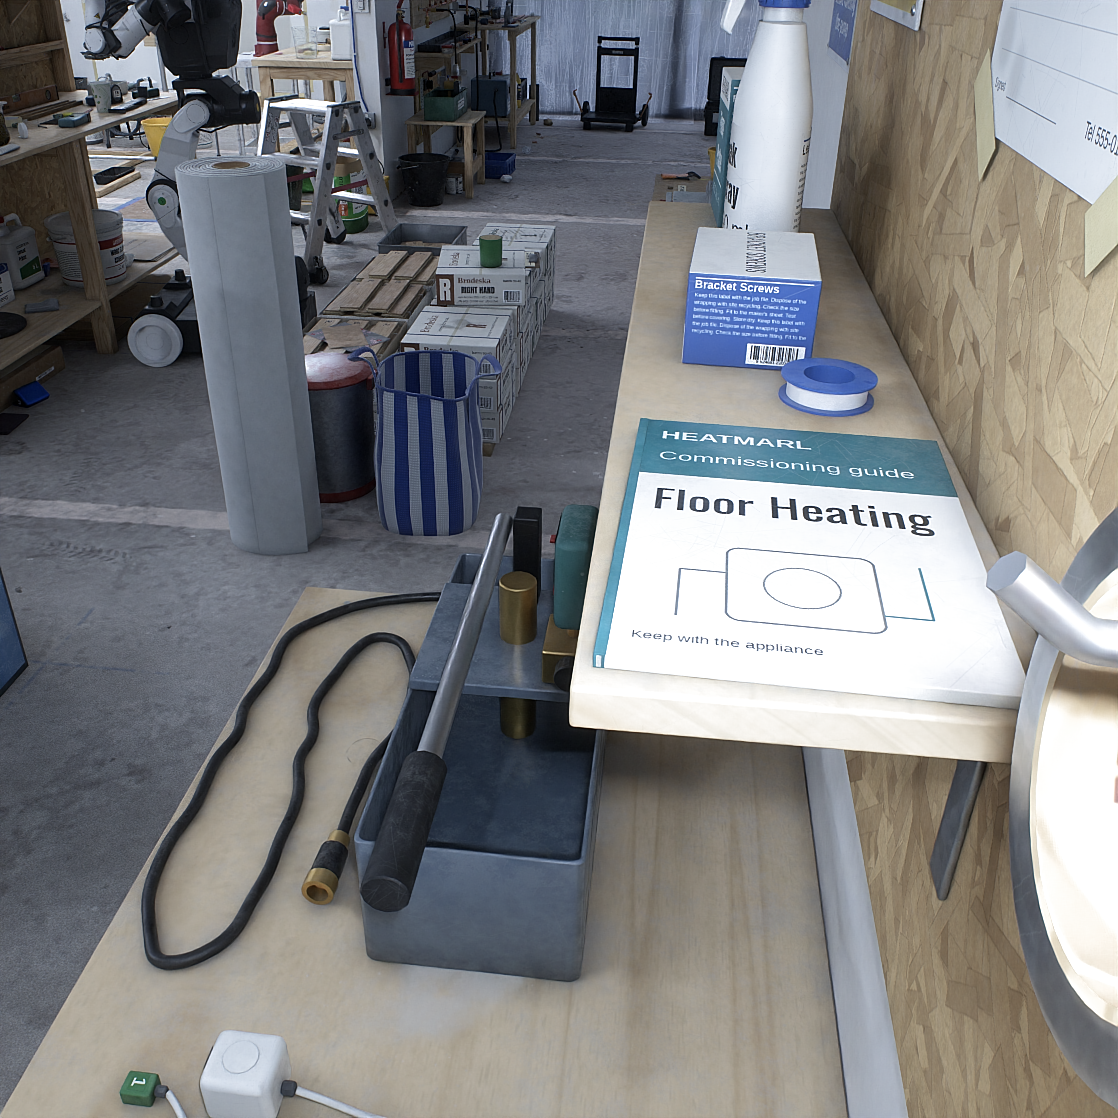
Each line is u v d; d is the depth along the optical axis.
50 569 2.862
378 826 0.840
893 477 0.499
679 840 0.959
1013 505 0.440
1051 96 0.421
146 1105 0.732
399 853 0.622
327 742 1.066
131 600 2.738
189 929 0.866
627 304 4.922
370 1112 0.734
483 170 7.079
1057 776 0.226
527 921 0.797
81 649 2.552
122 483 3.301
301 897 0.896
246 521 2.902
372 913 0.812
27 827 2.050
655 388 0.606
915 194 0.659
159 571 2.861
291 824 0.958
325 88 7.472
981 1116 0.422
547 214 6.416
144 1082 0.735
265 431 2.755
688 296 0.619
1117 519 0.206
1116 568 0.204
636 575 0.421
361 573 2.868
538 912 0.790
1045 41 0.432
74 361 4.200
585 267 5.440
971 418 0.508
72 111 4.257
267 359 2.662
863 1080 0.706
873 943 0.708
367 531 3.065
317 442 3.105
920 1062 0.512
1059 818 0.224
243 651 2.556
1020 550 0.428
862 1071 0.711
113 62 9.712
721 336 0.628
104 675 2.466
